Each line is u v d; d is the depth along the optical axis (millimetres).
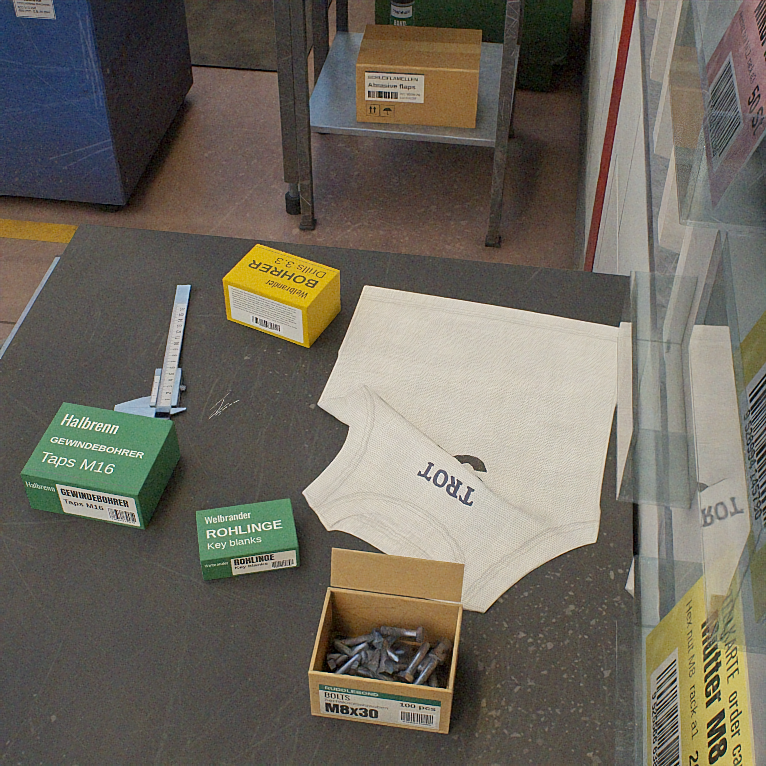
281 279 1257
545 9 3329
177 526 1078
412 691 883
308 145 2812
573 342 1270
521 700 943
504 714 933
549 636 989
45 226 2997
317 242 2948
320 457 1144
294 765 899
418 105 2765
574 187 3140
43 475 1056
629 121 1706
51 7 2618
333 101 2889
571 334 1280
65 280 1352
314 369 1239
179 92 3345
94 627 994
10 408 1193
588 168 2688
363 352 1256
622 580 1033
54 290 1338
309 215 2959
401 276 1359
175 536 1069
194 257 1386
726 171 608
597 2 3089
